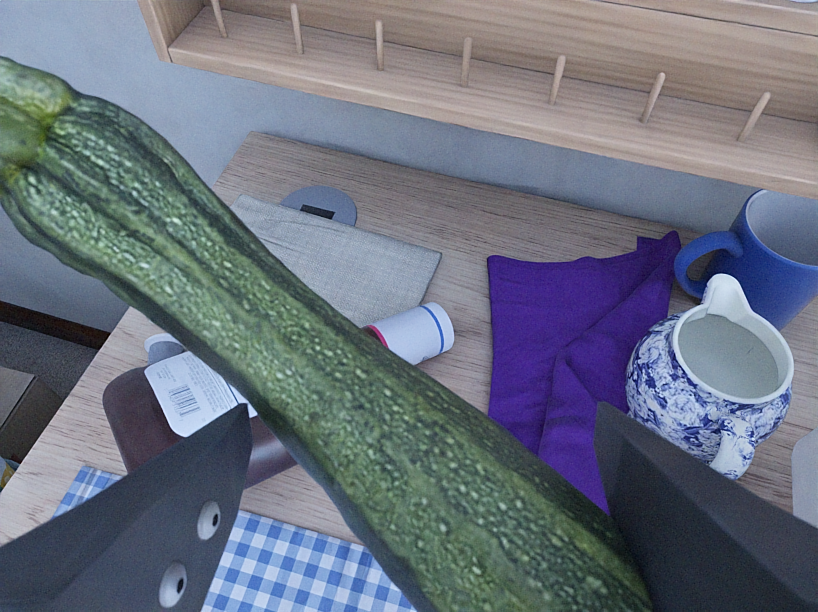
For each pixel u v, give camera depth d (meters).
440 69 0.393
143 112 0.707
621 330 0.491
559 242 0.564
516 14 0.367
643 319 0.496
